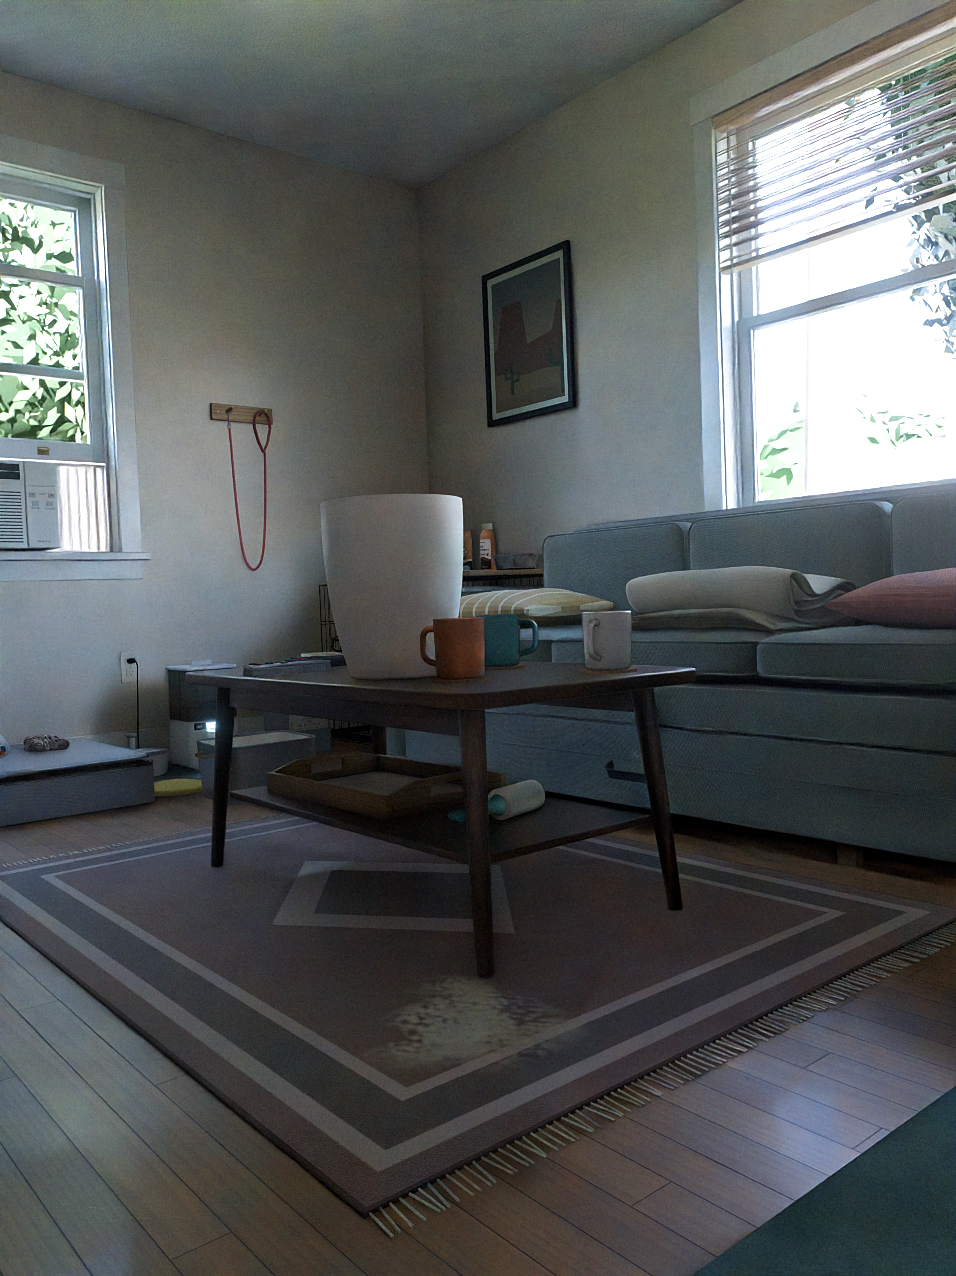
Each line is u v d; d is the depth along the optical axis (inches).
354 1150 39.82
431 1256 33.55
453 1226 35.11
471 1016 52.21
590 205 145.55
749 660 83.66
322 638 164.91
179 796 119.00
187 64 133.70
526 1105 42.83
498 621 72.74
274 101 144.36
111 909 73.65
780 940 61.70
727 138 129.59
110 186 141.95
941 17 105.18
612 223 142.51
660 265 136.30
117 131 143.34
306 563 162.98
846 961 57.83
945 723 69.94
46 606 137.29
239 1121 42.89
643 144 137.47
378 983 57.26
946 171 105.76
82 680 140.37
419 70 137.48
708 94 127.97
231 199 154.52
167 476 148.13
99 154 141.73
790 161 119.74
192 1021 52.96
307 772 84.67
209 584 152.35
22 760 111.71
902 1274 31.55
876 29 110.59
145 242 145.96
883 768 73.65
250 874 81.86
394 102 146.00
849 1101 42.57
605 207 143.36
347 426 167.90
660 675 64.49
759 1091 43.72
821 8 116.31
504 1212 35.80
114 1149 41.04
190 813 108.73
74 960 63.05
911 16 107.55
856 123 113.82
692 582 91.38
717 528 111.83
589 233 145.99
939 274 110.27
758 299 130.56
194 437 150.78
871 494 105.46
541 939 63.57
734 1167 38.04
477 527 168.99
